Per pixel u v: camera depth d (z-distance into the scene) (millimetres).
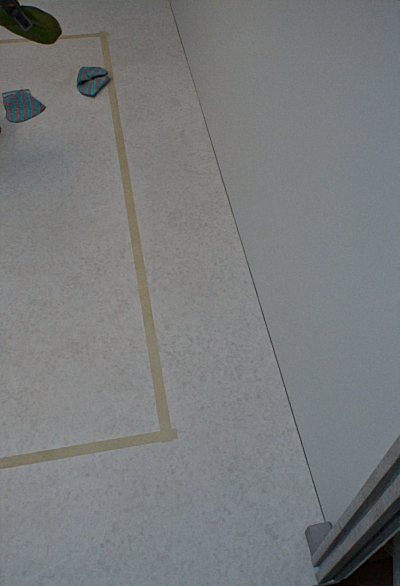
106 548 867
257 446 967
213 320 1112
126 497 911
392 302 536
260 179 974
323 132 645
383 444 612
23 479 923
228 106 1145
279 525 894
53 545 867
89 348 1067
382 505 534
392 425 580
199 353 1068
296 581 849
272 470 944
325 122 634
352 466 726
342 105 580
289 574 854
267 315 1086
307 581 849
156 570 851
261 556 867
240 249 1218
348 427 718
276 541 880
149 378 1035
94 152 1382
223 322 1110
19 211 1262
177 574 849
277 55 771
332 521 859
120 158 1372
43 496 908
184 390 1023
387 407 586
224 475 937
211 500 913
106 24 1713
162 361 1056
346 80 561
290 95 742
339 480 791
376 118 510
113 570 849
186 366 1051
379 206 531
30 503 902
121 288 1149
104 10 1759
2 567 847
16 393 1010
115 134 1422
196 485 926
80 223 1247
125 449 957
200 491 921
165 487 923
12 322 1095
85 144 1398
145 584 840
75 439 964
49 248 1204
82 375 1034
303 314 840
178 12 1639
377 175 526
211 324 1106
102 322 1101
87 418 987
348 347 673
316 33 620
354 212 592
